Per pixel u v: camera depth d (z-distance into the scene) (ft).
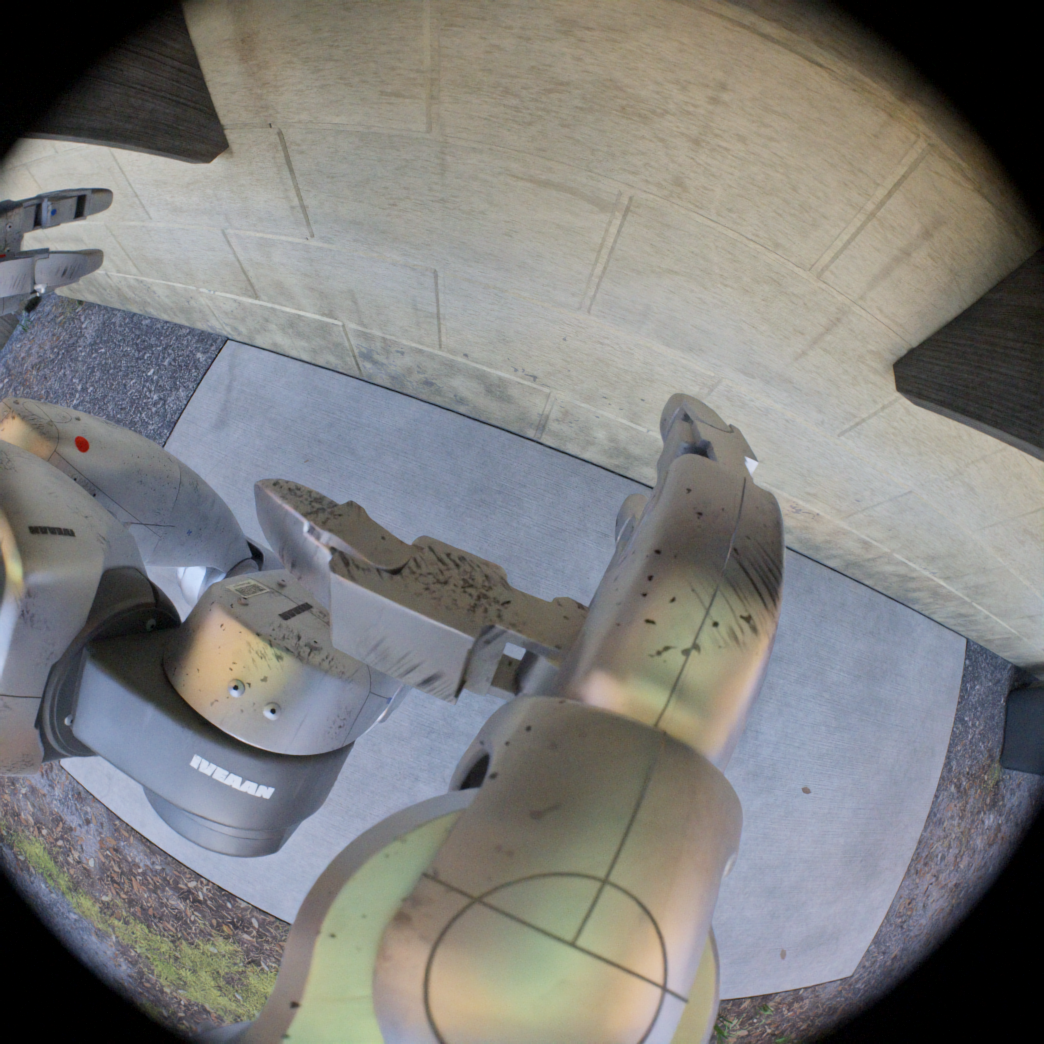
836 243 0.959
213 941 1.893
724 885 2.337
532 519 2.921
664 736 0.179
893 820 2.478
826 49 0.452
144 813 2.127
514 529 2.894
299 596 0.615
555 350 2.070
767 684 2.754
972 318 0.791
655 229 1.231
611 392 2.222
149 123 0.832
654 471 2.825
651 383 2.023
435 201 1.411
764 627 0.237
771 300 1.280
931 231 0.709
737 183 0.947
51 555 0.313
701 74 0.683
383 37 0.779
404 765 2.463
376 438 2.976
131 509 0.827
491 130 1.064
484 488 2.947
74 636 0.340
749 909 2.273
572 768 0.165
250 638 0.461
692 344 1.666
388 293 2.053
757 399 1.788
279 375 3.046
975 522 1.633
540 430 2.933
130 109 0.720
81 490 0.477
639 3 0.550
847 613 2.938
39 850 1.773
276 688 0.450
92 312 3.108
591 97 0.865
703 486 0.316
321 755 0.490
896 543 2.267
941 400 0.933
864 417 1.548
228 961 1.853
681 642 0.233
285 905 2.093
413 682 0.323
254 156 1.306
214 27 0.679
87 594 0.357
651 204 1.152
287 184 1.452
